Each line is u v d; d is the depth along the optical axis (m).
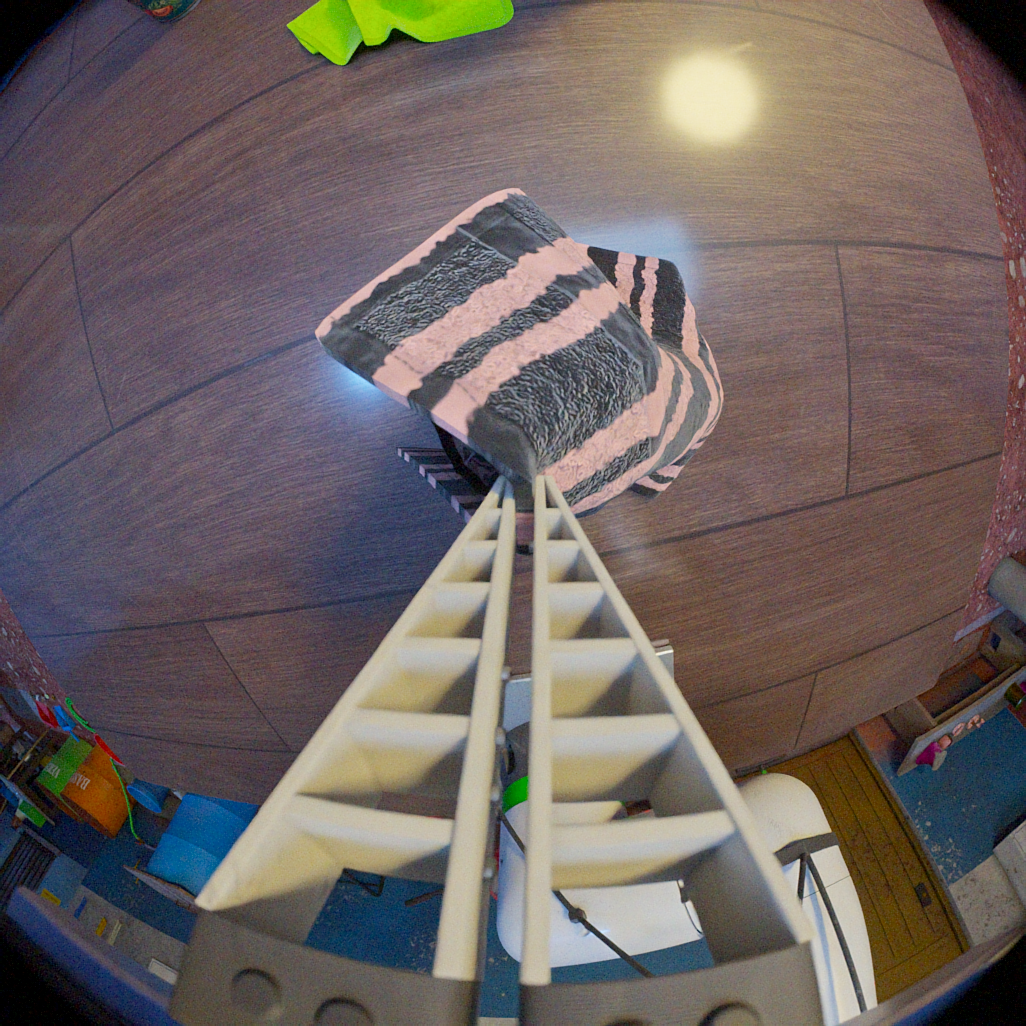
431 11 0.193
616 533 0.370
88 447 0.346
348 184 0.262
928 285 0.262
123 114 0.204
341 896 1.613
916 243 0.248
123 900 1.356
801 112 0.216
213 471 0.356
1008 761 1.002
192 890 1.229
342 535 0.378
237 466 0.354
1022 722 1.099
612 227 0.275
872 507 0.354
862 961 0.124
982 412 0.304
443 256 0.115
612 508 0.362
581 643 0.053
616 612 0.058
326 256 0.285
